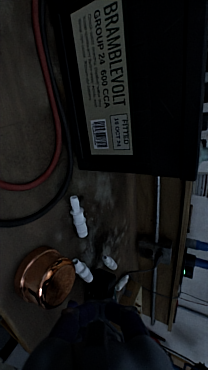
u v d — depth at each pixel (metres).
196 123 0.177
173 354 1.208
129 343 0.110
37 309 0.245
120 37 0.179
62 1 0.193
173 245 0.612
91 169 0.285
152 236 0.646
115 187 0.445
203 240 0.717
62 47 0.217
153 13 0.156
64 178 0.273
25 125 0.201
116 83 0.204
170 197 0.544
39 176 0.229
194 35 0.146
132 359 0.097
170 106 0.185
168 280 0.695
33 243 0.230
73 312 0.175
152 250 0.609
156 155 0.218
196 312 0.895
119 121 0.223
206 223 0.681
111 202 0.434
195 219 0.700
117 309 0.185
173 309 0.722
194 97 0.168
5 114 0.177
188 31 0.147
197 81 0.160
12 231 0.200
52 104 0.225
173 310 0.725
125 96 0.205
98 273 0.368
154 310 0.791
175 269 0.652
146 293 0.807
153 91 0.188
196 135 0.182
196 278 0.816
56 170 0.256
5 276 0.195
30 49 0.192
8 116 0.180
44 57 0.201
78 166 0.298
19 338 0.239
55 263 0.207
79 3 0.185
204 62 0.152
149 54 0.174
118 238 0.501
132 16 0.166
